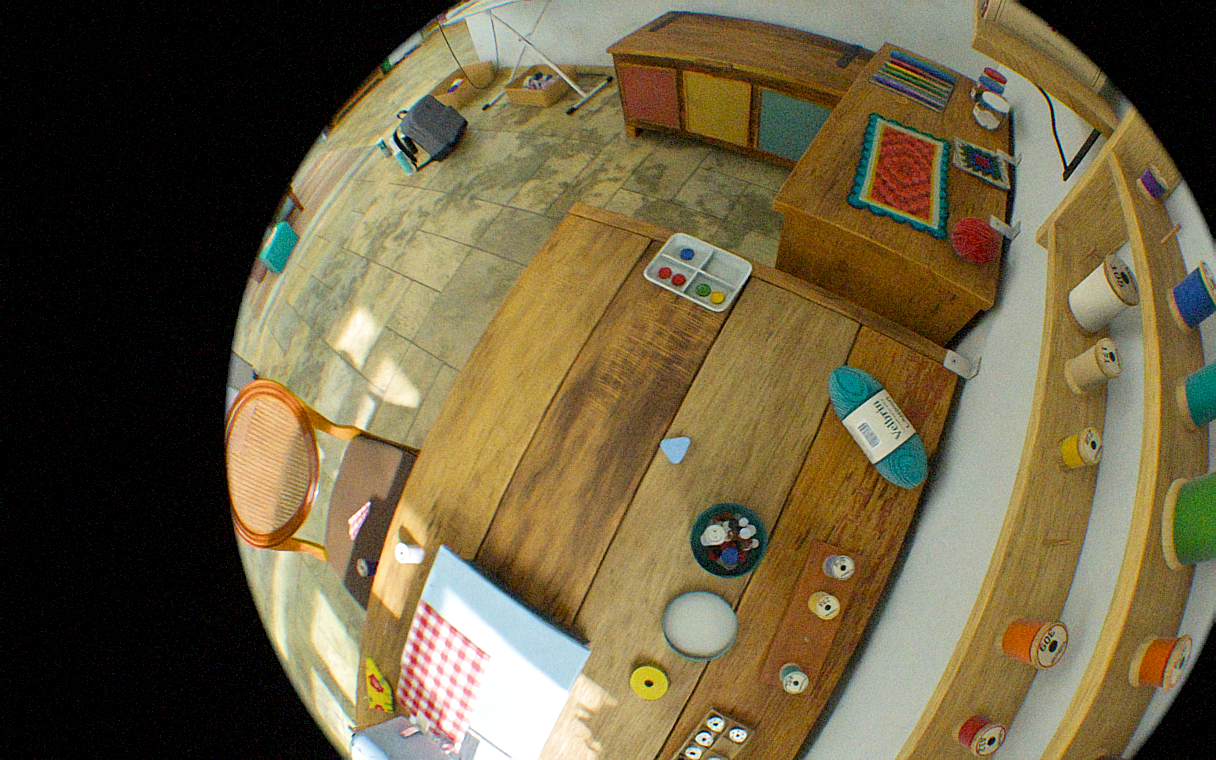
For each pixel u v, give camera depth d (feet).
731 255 2.143
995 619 0.761
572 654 1.509
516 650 1.498
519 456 1.935
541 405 1.994
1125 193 0.590
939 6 2.846
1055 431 0.861
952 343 2.628
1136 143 0.533
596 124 5.688
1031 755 0.567
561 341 2.073
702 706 1.697
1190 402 0.412
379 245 5.159
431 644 1.466
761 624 1.796
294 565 3.851
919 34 3.504
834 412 2.024
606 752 1.614
